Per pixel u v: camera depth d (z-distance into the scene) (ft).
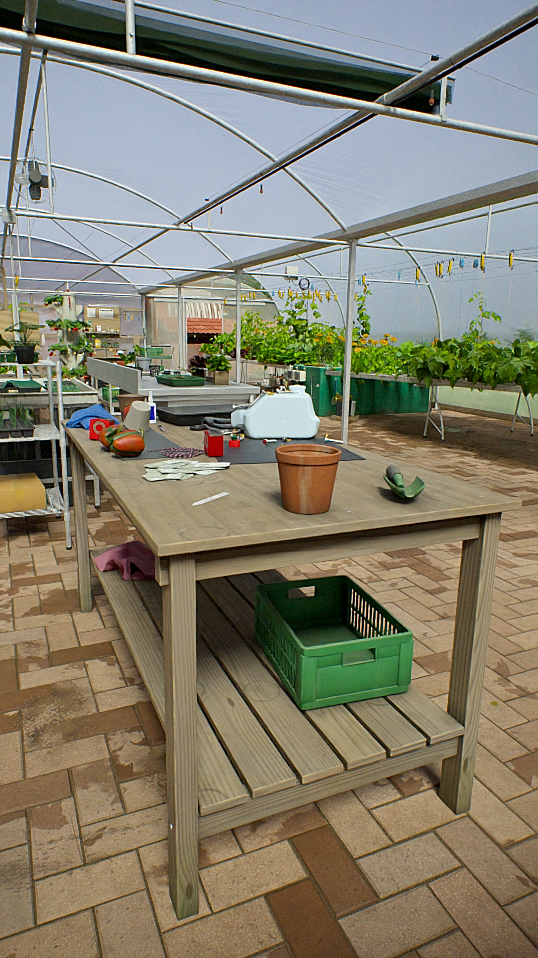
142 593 6.950
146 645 5.786
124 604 6.658
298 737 4.492
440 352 22.260
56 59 14.527
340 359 27.224
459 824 4.768
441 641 7.659
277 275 28.292
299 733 4.538
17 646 7.368
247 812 4.040
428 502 4.183
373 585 9.364
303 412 6.572
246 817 4.045
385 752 4.369
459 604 4.620
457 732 4.625
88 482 15.554
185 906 3.923
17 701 6.250
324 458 3.715
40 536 11.352
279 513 3.859
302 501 3.809
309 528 3.602
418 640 7.695
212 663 5.488
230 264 27.593
